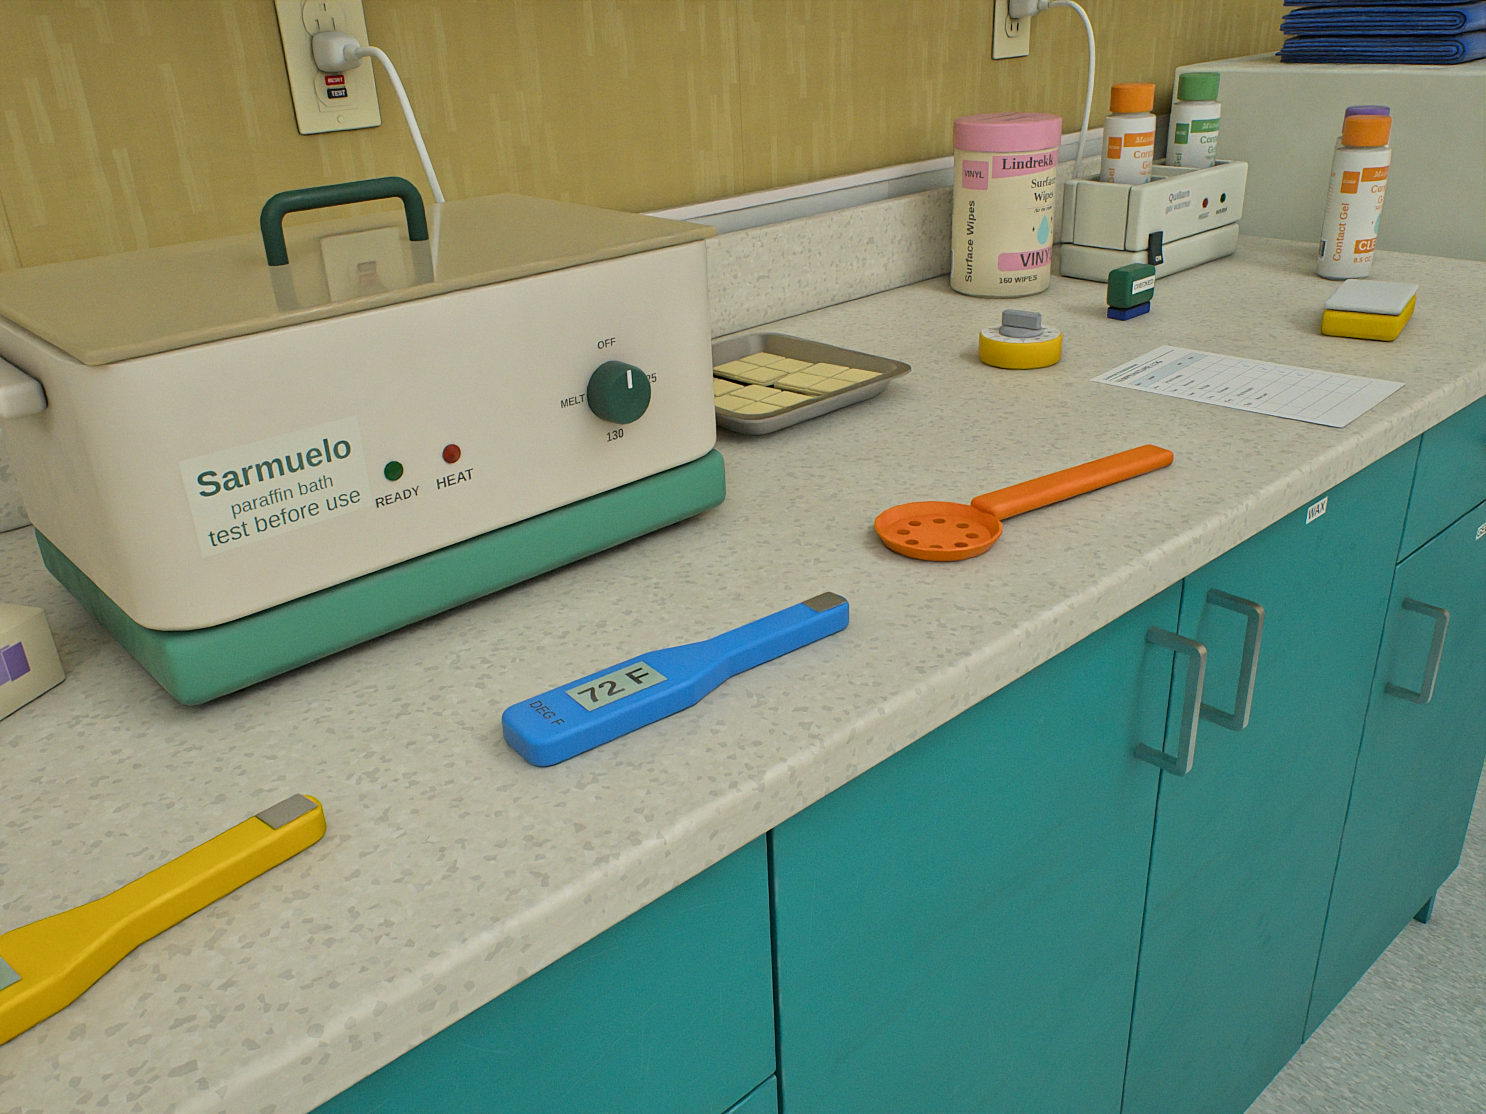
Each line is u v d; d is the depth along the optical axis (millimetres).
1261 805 1105
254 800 574
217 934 493
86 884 525
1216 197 1457
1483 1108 1458
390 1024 463
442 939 485
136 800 578
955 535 800
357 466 646
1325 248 1384
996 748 761
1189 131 1455
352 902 507
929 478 902
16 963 460
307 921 497
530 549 743
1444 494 1196
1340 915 1374
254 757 607
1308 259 1489
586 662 678
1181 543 791
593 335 724
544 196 1144
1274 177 1631
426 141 1052
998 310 1334
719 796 562
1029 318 1139
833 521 838
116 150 897
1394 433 985
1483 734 1571
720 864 611
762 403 1021
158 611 612
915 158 1466
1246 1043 1276
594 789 570
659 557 797
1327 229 1377
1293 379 1073
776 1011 688
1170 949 1057
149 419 572
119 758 611
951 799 743
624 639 700
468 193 1091
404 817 557
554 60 1111
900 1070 797
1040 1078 950
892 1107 803
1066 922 901
